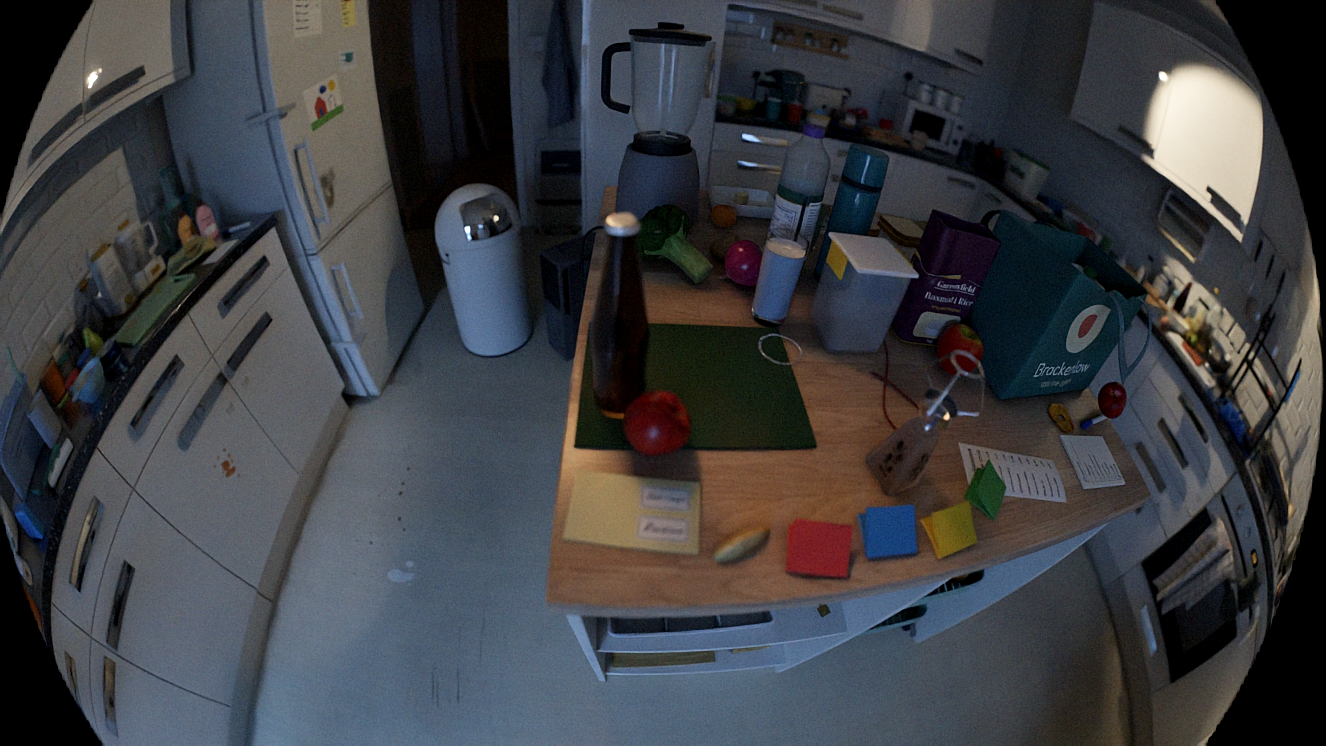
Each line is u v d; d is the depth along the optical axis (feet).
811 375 1.881
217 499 2.472
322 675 2.724
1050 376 1.781
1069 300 1.391
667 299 2.221
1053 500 1.379
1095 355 1.753
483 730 2.743
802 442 1.593
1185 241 2.881
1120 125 3.303
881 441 1.624
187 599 1.800
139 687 0.806
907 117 6.313
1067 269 1.356
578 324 5.776
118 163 1.660
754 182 6.742
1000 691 2.817
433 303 6.985
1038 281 1.534
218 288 2.551
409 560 3.841
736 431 1.617
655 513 1.362
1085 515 1.302
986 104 6.796
